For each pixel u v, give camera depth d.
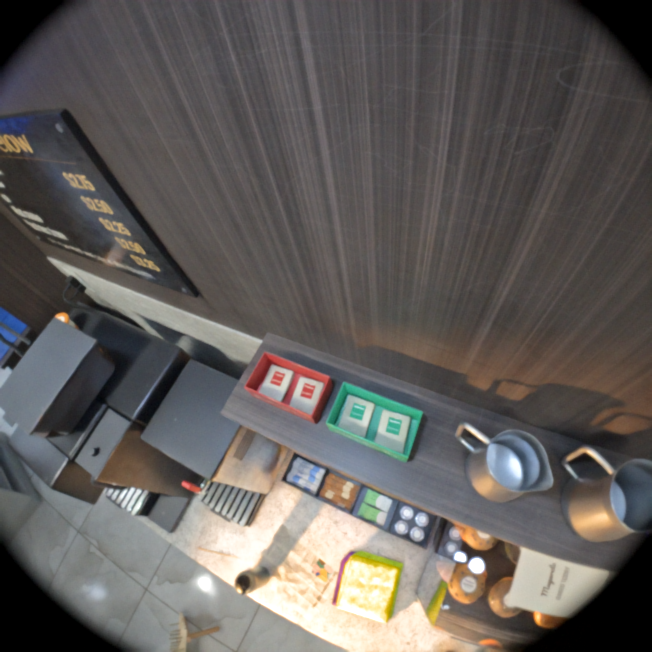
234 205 0.398
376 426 0.578
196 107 0.297
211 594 1.665
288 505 1.082
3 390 0.744
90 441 0.790
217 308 0.733
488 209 0.259
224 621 1.584
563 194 0.221
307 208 0.349
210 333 0.909
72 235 0.727
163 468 0.947
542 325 0.338
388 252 0.351
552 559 0.574
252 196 0.371
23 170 0.552
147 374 0.861
